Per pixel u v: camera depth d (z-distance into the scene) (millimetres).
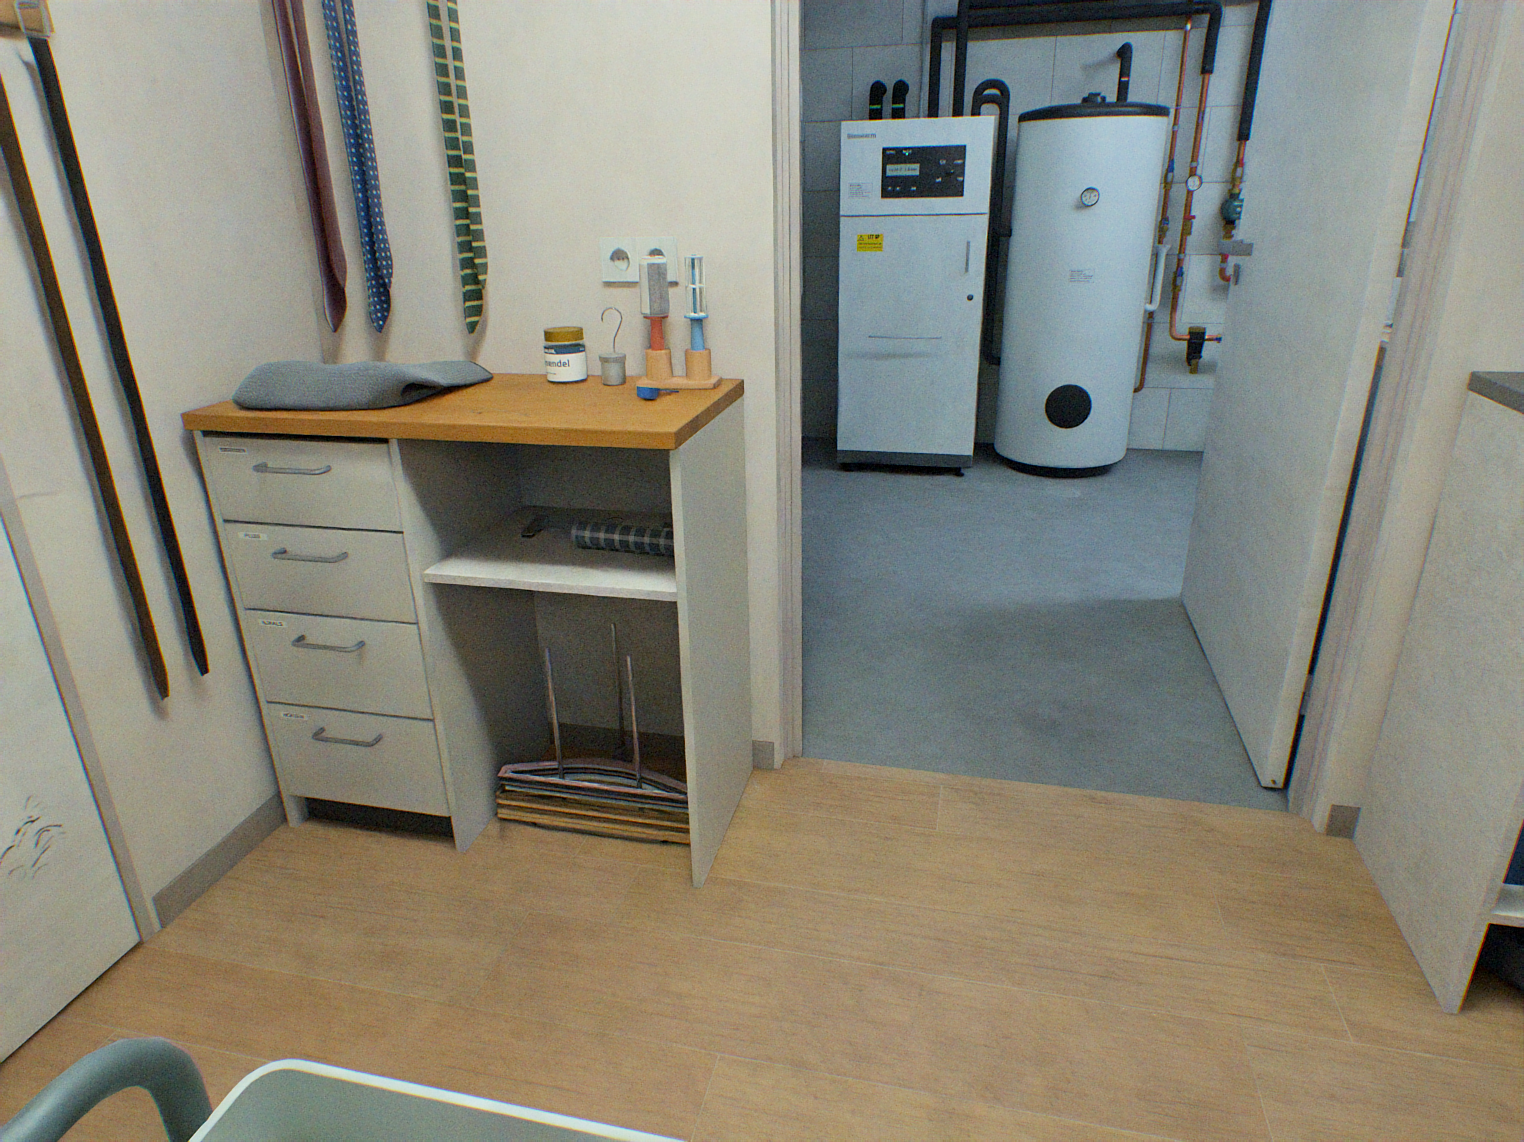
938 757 2194
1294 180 2119
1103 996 1542
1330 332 1827
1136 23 4033
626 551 1763
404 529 1662
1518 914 1415
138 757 1660
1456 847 1497
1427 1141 1299
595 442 1491
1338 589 1794
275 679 1856
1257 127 2463
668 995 1563
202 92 1695
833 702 2438
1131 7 3922
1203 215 4234
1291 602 1941
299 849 1933
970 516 3773
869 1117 1351
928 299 4012
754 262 1764
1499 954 1530
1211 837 1907
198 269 1713
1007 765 2158
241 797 1905
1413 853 1636
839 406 4268
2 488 1396
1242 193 4168
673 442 1460
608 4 1662
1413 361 1610
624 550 1765
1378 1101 1357
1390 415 1659
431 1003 1558
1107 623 2837
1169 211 4259
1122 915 1711
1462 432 1570
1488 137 1441
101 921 1610
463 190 1799
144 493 1635
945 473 4339
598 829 1938
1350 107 1805
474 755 1925
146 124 1589
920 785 2093
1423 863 1599
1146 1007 1520
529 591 2113
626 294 1844
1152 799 2028
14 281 1393
